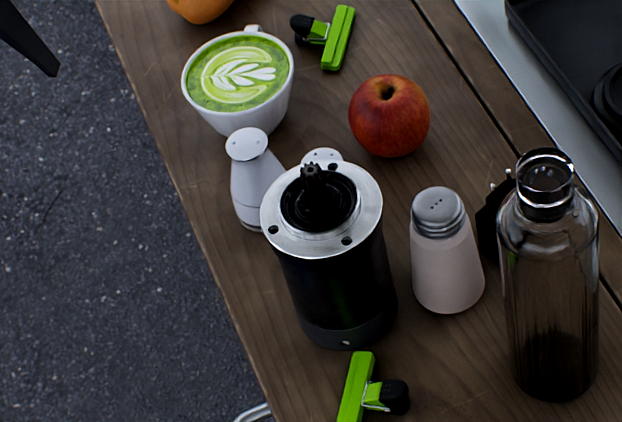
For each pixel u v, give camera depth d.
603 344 0.997
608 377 0.979
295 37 1.239
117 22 1.305
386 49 1.222
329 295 0.969
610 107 1.111
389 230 1.095
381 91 1.107
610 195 1.080
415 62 1.205
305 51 1.237
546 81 1.166
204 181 1.161
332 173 0.958
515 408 0.976
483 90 1.171
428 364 1.011
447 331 1.026
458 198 0.966
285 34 1.256
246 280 1.088
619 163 1.098
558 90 1.158
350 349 1.028
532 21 1.208
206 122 1.203
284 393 1.017
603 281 1.036
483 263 1.059
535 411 0.972
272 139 1.177
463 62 1.196
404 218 1.100
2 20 0.580
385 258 0.988
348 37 1.239
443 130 1.151
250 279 1.088
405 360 1.017
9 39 0.587
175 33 1.281
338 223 0.930
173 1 1.256
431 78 1.190
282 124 1.186
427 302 1.028
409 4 1.252
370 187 0.954
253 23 1.272
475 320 1.028
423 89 1.184
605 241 1.053
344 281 0.957
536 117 1.145
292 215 0.947
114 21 1.306
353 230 0.933
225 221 1.129
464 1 1.243
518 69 1.180
